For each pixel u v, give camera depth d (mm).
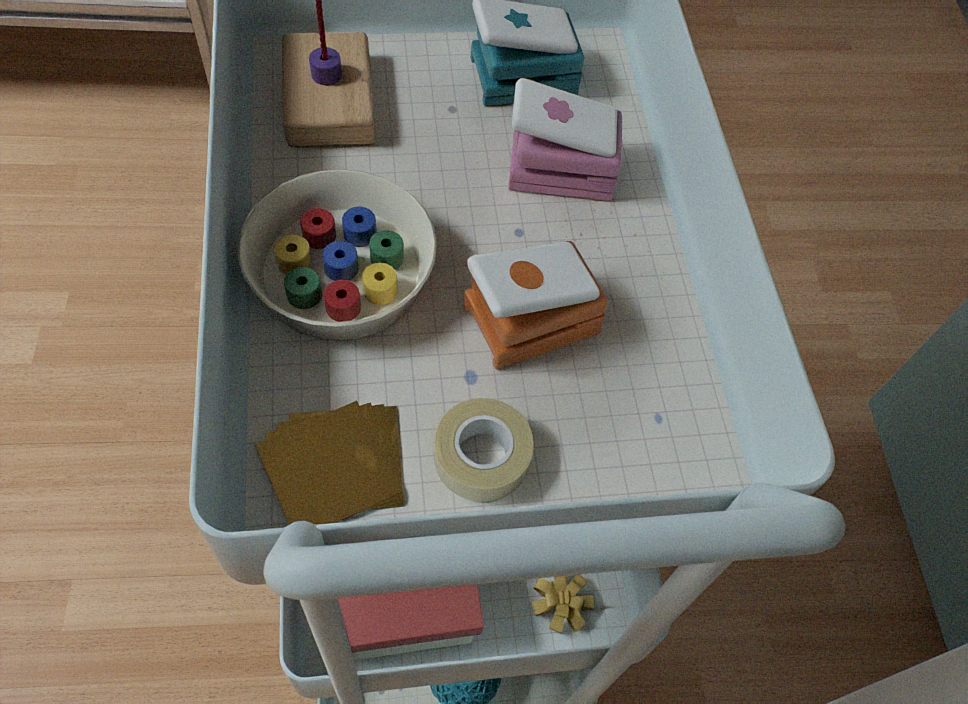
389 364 512
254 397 495
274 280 530
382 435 485
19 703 1066
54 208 1442
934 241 1525
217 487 440
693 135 564
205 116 1567
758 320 486
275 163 584
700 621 1165
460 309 535
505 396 506
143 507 1196
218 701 1079
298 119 575
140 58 1629
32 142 1510
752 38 1766
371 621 673
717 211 533
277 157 587
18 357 1300
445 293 540
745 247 497
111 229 1429
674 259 565
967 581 1061
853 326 1424
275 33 648
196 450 400
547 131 544
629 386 514
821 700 1126
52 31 1648
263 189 572
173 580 1149
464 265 552
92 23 1395
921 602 1199
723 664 1140
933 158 1626
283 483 466
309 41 613
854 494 1273
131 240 1420
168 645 1108
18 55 1611
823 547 322
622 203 586
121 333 1331
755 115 1657
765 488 375
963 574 1068
